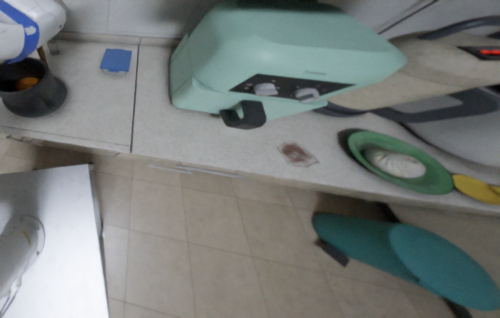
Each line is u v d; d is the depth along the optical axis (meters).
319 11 0.336
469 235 0.662
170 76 0.595
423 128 0.425
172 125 0.490
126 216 0.939
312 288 0.749
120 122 0.503
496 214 0.553
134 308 0.731
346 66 0.256
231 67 0.316
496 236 0.618
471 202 0.351
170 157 0.432
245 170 0.406
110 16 0.654
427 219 0.750
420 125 0.429
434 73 0.318
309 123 0.478
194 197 0.985
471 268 0.579
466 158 0.386
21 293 0.373
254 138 0.456
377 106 0.416
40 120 0.517
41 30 0.182
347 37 0.278
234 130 0.473
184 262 0.815
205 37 0.395
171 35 0.692
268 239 0.857
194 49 0.442
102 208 0.967
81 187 0.503
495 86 0.359
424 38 0.327
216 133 0.469
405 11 0.476
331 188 0.645
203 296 0.746
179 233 0.885
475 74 0.294
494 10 0.440
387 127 0.462
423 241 0.626
